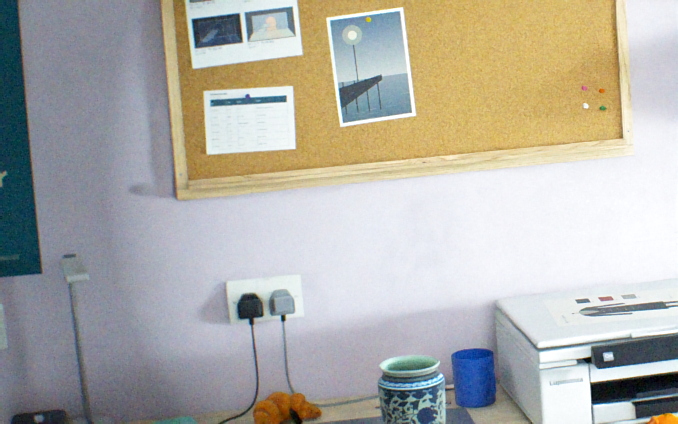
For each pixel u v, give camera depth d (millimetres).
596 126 3644
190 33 3410
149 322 3483
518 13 3569
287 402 3427
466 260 3629
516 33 3574
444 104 3558
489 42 3563
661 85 3679
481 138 3588
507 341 3485
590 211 3680
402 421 3024
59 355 3446
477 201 3617
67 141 3392
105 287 3451
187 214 3472
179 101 3419
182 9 3400
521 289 3667
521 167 3630
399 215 3580
